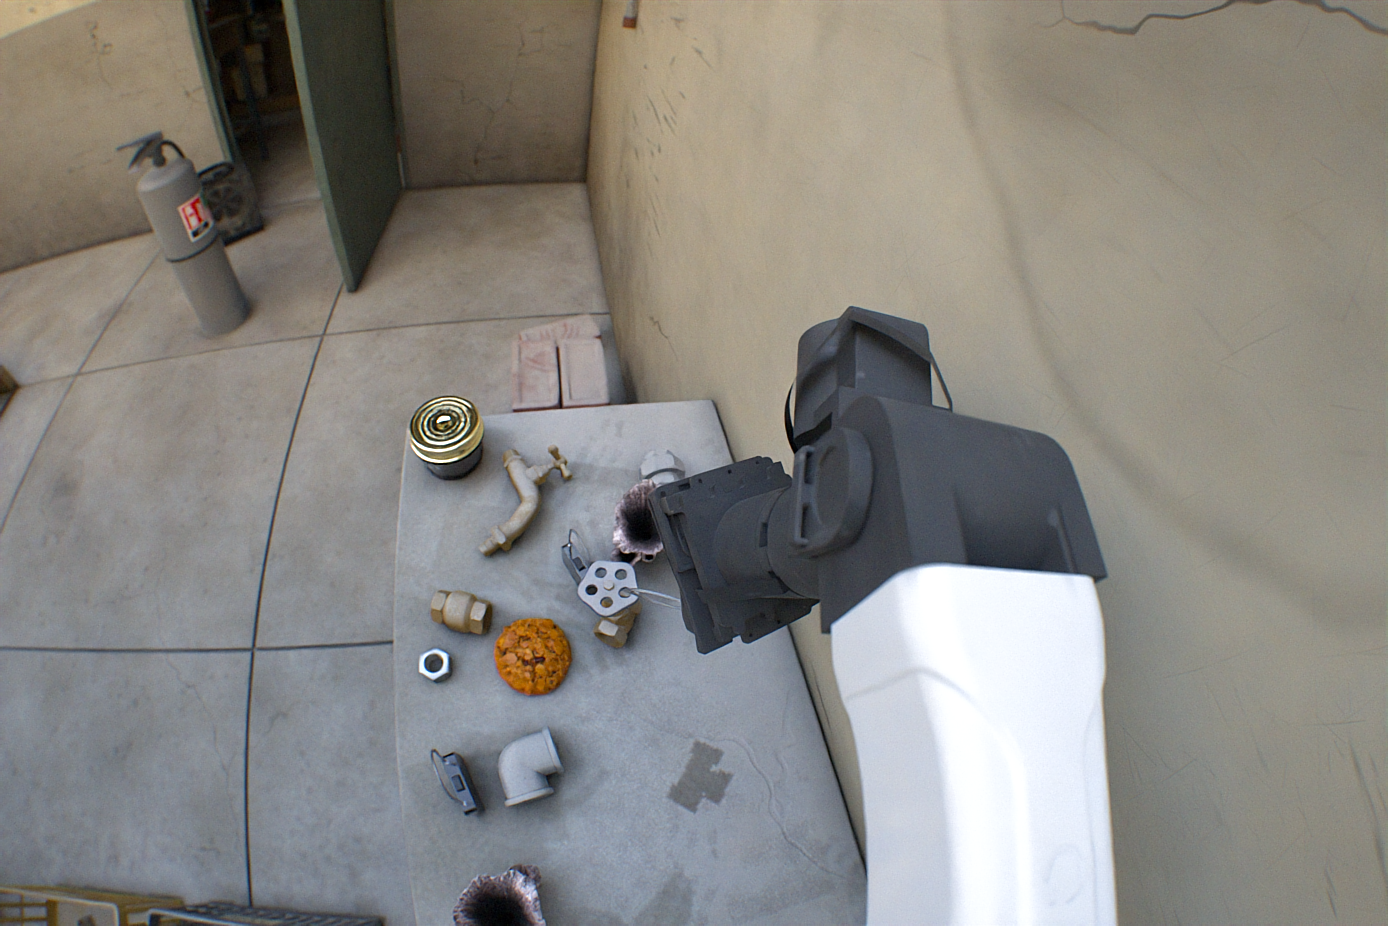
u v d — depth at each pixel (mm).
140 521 966
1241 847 123
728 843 423
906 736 108
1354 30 66
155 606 866
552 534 585
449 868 358
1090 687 100
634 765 454
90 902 361
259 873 638
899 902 94
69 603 771
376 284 1679
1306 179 102
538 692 471
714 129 660
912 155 312
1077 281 214
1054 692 98
